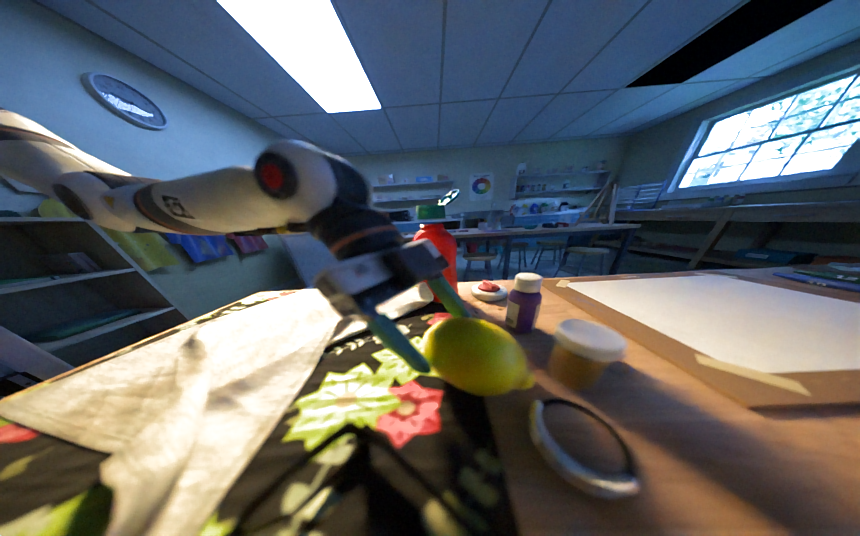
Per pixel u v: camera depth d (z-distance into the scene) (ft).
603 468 0.337
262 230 0.634
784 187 5.703
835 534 0.258
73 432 0.451
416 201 11.632
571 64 4.822
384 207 11.824
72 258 2.662
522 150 10.258
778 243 5.914
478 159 10.482
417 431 0.412
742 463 0.333
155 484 0.305
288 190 0.384
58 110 3.045
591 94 6.130
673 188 8.444
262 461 0.375
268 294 1.327
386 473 0.346
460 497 0.311
